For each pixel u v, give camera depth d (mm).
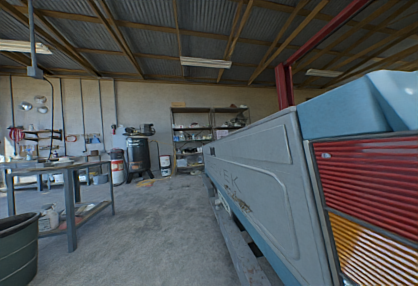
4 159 2501
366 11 2317
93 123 2984
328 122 128
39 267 760
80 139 2914
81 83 2960
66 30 2158
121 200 1697
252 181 320
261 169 269
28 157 2555
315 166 144
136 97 3212
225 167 572
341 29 2614
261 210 293
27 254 663
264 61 3087
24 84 2728
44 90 2801
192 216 1209
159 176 2984
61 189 2394
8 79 2673
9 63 2643
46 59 2643
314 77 4142
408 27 2209
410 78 97
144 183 2461
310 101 144
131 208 1449
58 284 654
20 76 2721
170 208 1394
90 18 1993
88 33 2236
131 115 3171
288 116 180
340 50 3148
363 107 101
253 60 3199
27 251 664
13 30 2083
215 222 1095
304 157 167
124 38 2328
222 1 1980
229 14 2157
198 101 3565
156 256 788
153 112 3290
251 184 328
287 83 2860
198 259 749
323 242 156
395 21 2337
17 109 2686
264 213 281
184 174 3007
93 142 2941
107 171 2931
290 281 225
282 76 2675
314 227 162
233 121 3356
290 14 2247
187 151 3117
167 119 3361
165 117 3351
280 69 2711
